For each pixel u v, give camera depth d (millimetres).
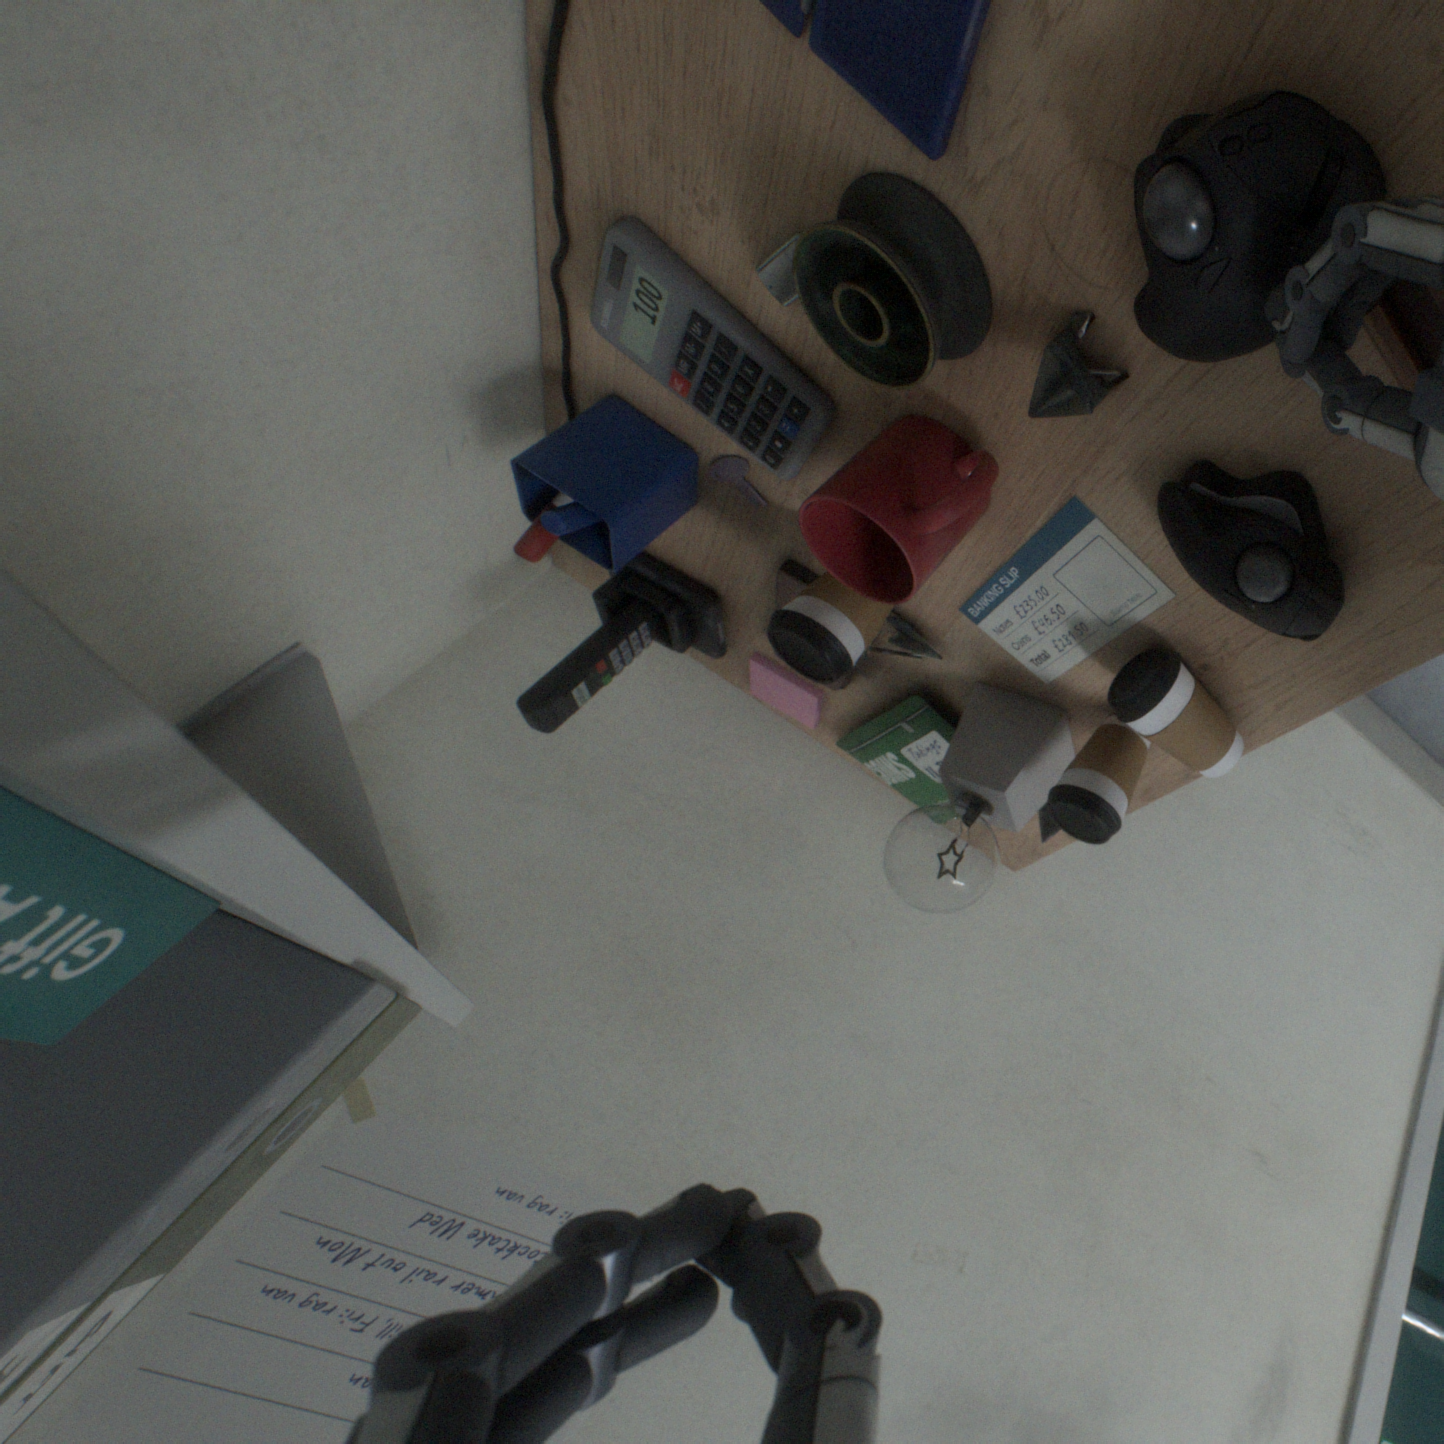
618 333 551
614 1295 184
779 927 914
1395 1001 1467
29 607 133
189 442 434
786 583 716
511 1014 762
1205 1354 1073
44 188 314
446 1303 688
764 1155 848
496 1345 153
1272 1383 1119
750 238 483
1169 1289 1068
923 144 397
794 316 515
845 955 947
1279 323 349
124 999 330
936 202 425
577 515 583
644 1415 741
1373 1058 1397
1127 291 431
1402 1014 1468
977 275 447
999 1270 952
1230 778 1378
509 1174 731
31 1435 559
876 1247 885
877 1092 927
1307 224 368
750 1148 843
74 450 388
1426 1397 1510
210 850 221
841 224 402
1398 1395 1474
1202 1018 1213
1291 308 324
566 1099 769
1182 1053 1177
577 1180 758
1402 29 315
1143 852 1232
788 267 478
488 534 736
